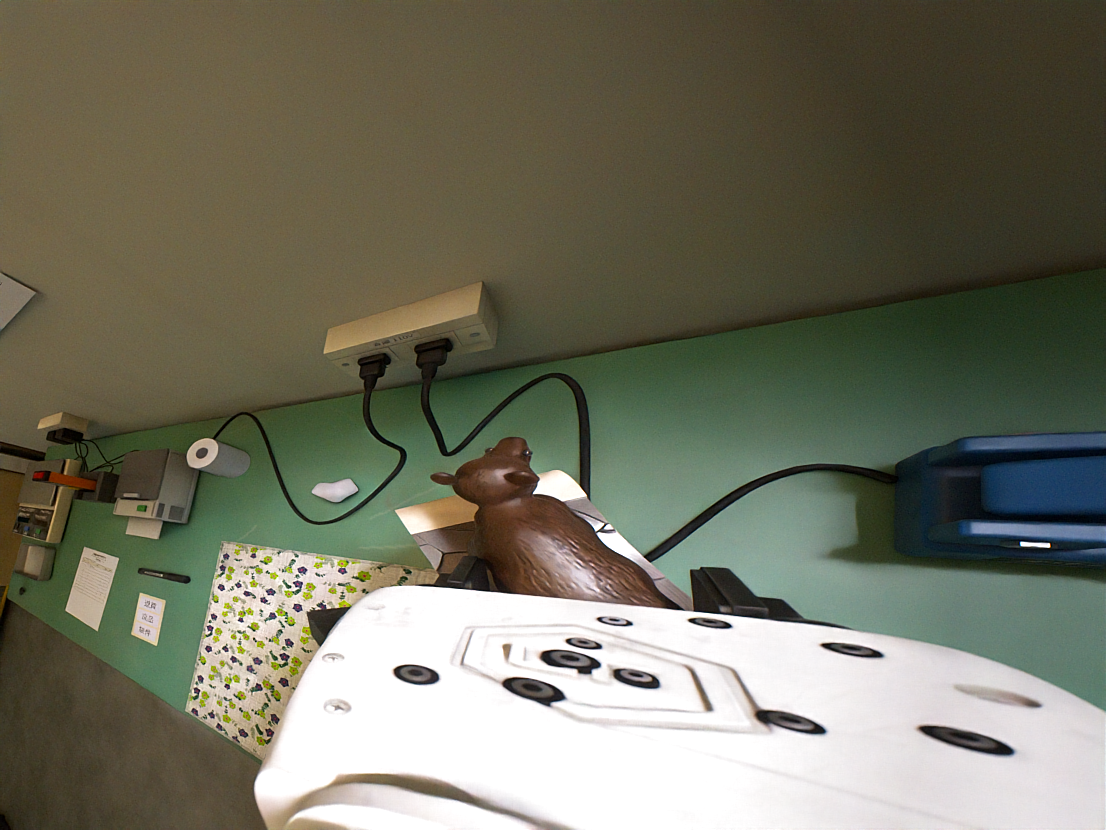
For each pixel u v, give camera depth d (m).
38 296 0.412
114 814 1.722
